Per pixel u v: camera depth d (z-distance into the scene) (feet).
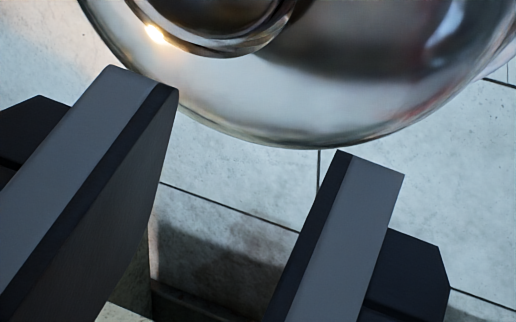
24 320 0.281
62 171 0.312
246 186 5.712
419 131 5.015
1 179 0.324
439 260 0.342
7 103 6.398
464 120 4.868
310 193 5.510
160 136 0.364
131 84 0.352
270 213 5.708
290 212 5.634
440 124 4.941
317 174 5.441
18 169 0.331
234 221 5.867
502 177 4.895
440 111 4.912
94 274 0.343
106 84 0.349
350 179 0.340
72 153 0.319
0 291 0.273
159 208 6.121
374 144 5.176
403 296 0.326
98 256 0.339
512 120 4.745
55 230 0.294
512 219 4.964
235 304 6.143
